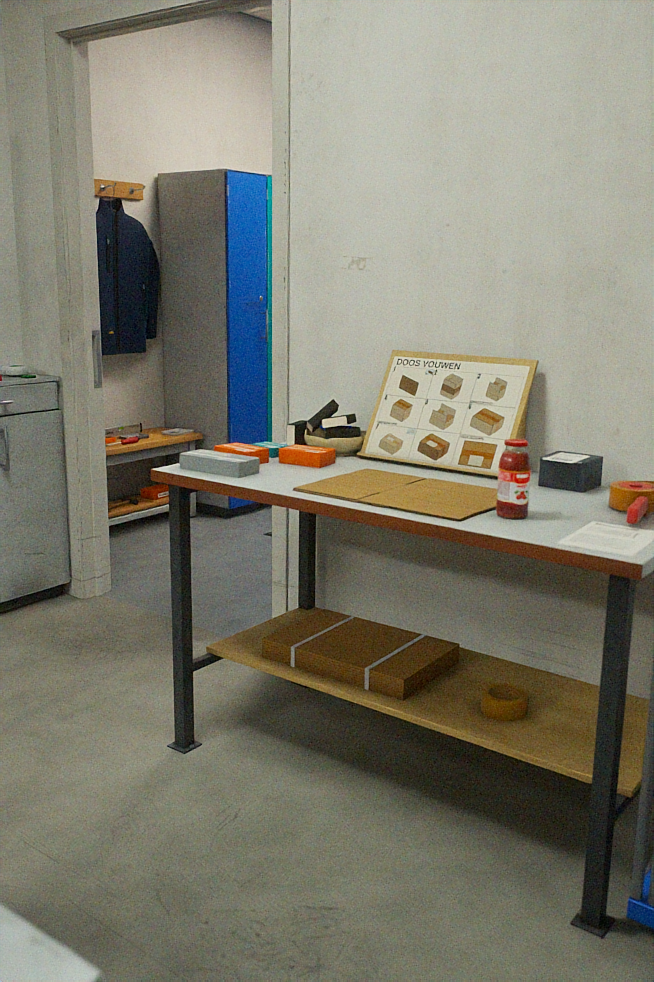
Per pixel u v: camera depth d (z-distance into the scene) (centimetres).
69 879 209.5
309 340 294.4
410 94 258.6
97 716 285.5
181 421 522.1
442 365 261.5
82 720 282.9
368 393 284.3
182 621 257.3
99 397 377.0
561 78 233.0
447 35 249.1
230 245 480.4
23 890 205.7
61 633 350.0
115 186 480.0
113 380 499.9
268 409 523.0
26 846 221.2
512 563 264.8
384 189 268.7
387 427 265.1
